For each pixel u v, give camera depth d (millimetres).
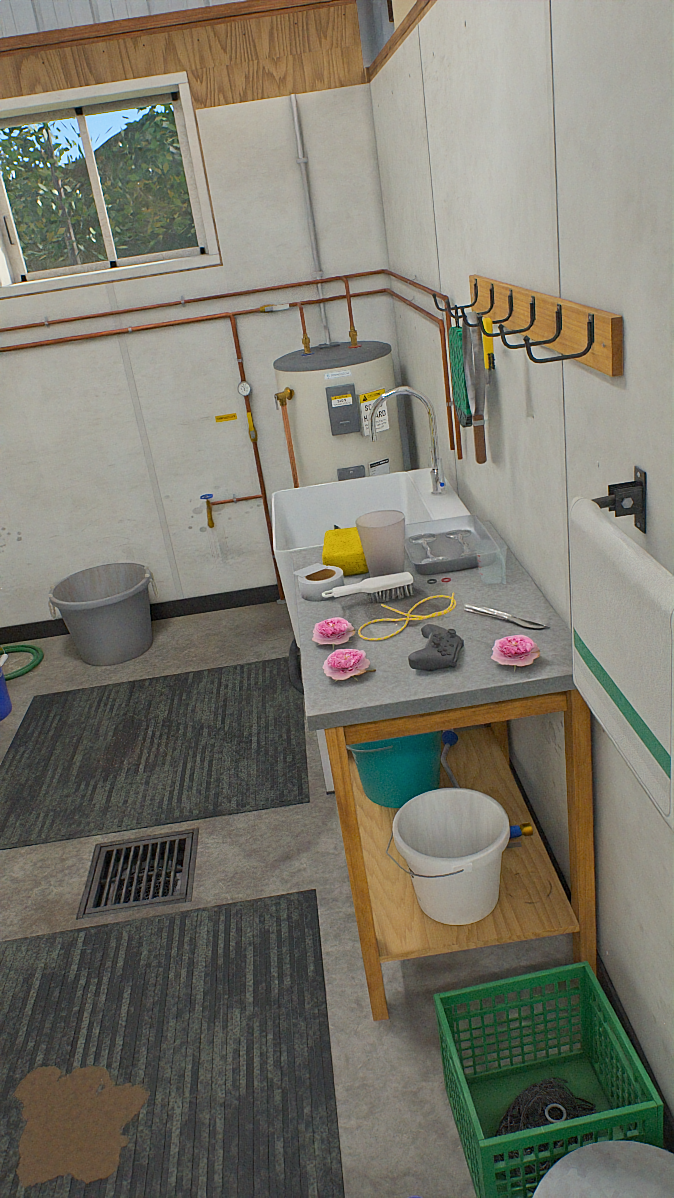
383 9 3665
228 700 3608
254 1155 1847
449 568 2266
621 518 1479
